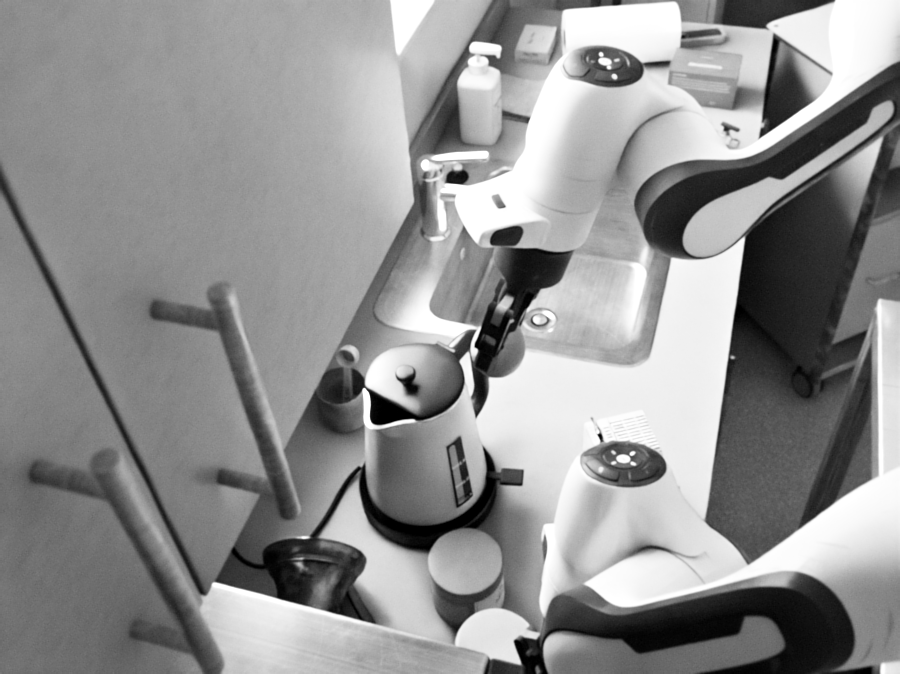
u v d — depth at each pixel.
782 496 2.275
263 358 0.552
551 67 1.983
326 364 0.649
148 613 0.474
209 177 0.459
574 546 0.766
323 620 0.816
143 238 0.415
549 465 1.273
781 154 0.782
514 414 1.337
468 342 1.159
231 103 0.468
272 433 0.475
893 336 1.412
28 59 0.330
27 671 0.387
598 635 0.646
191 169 0.443
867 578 0.524
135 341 0.422
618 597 0.668
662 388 1.356
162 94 0.410
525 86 1.916
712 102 1.834
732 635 0.568
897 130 1.864
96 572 0.423
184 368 0.467
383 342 1.450
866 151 1.965
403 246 1.603
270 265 0.540
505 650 1.004
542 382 1.376
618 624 0.635
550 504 1.229
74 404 0.388
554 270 0.922
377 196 0.690
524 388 1.370
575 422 1.321
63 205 0.360
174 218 0.436
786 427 2.418
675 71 1.815
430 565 1.080
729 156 0.795
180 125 0.428
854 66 0.789
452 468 1.129
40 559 0.383
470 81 1.715
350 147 0.625
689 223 0.790
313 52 0.547
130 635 0.459
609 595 0.674
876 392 1.373
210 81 0.446
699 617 0.583
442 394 1.078
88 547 0.414
